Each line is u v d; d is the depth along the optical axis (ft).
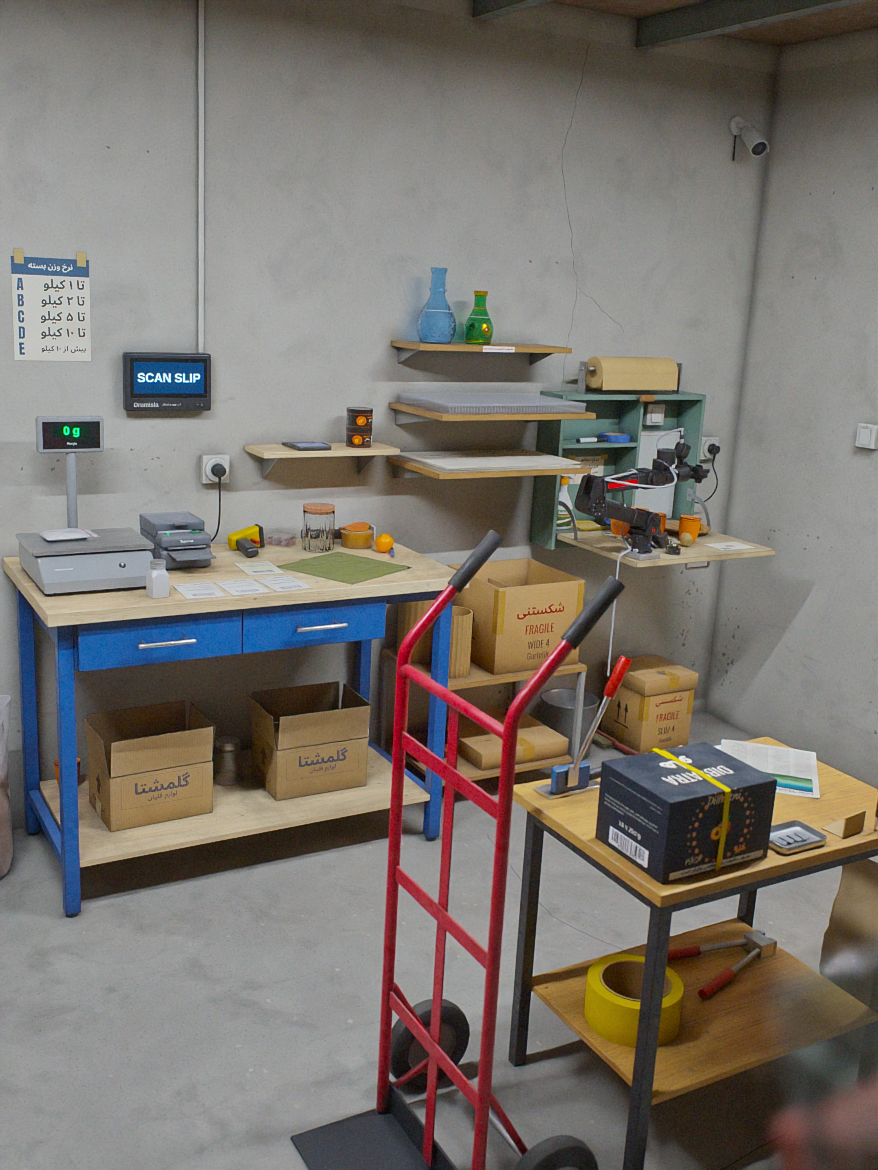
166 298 11.212
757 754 8.934
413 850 11.753
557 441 13.341
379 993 9.362
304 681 12.962
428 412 11.892
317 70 11.396
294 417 12.150
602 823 7.347
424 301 12.560
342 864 11.397
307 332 11.995
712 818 6.961
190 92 10.865
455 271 12.656
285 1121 7.889
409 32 11.758
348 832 12.064
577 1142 6.967
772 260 14.417
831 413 13.802
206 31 10.804
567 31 12.620
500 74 12.356
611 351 13.926
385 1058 7.862
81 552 10.086
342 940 10.086
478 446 13.335
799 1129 1.061
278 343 11.871
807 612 14.370
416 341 12.517
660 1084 7.451
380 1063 7.878
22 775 11.649
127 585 10.066
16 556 11.106
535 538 13.886
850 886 9.044
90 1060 8.394
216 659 12.377
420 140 12.094
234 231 11.377
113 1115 7.862
